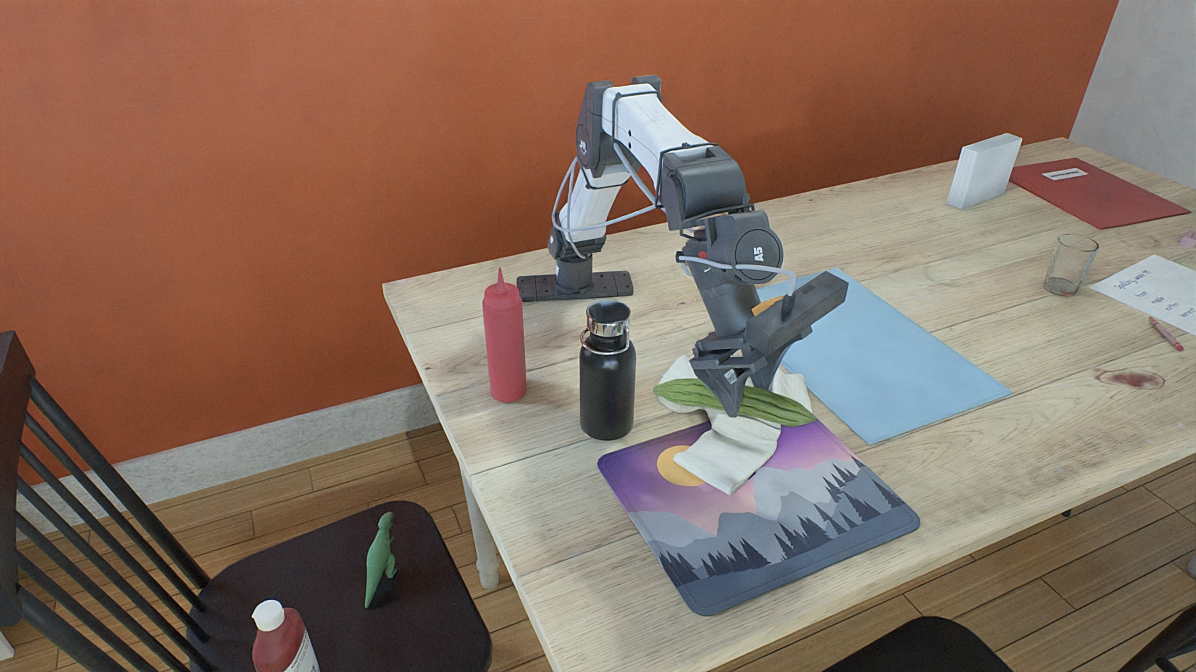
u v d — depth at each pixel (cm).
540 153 192.4
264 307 183.5
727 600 84.2
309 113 164.8
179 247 168.1
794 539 91.0
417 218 187.8
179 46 148.5
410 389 212.0
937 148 250.6
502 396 110.6
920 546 90.4
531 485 98.2
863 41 215.7
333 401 205.4
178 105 153.7
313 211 176.2
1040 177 174.5
